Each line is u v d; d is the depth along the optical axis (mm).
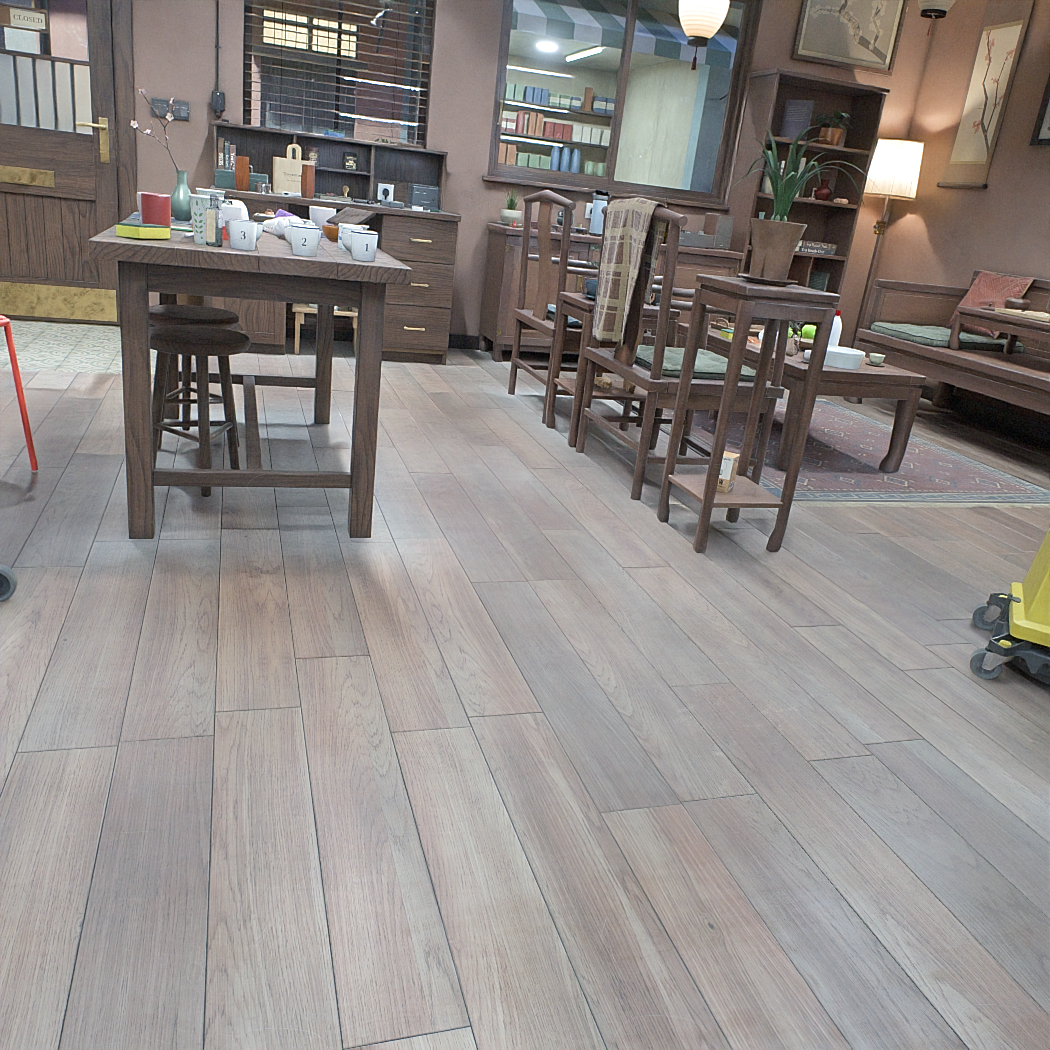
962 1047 1121
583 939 1215
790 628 2234
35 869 1221
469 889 1278
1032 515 3463
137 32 4494
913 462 4045
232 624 1927
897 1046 1112
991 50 5261
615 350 3248
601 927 1239
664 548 2665
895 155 5583
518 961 1168
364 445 2374
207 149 4769
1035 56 4988
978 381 4401
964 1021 1159
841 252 5821
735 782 1595
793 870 1394
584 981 1150
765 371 2798
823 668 2051
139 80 4570
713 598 2355
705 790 1563
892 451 3785
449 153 5132
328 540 2427
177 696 1649
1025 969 1256
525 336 5238
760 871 1384
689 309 2880
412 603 2124
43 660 1710
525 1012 1096
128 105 4581
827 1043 1104
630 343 3138
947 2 5061
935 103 5698
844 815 1540
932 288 5229
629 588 2354
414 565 2335
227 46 4628
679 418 2771
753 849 1431
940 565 2801
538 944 1198
